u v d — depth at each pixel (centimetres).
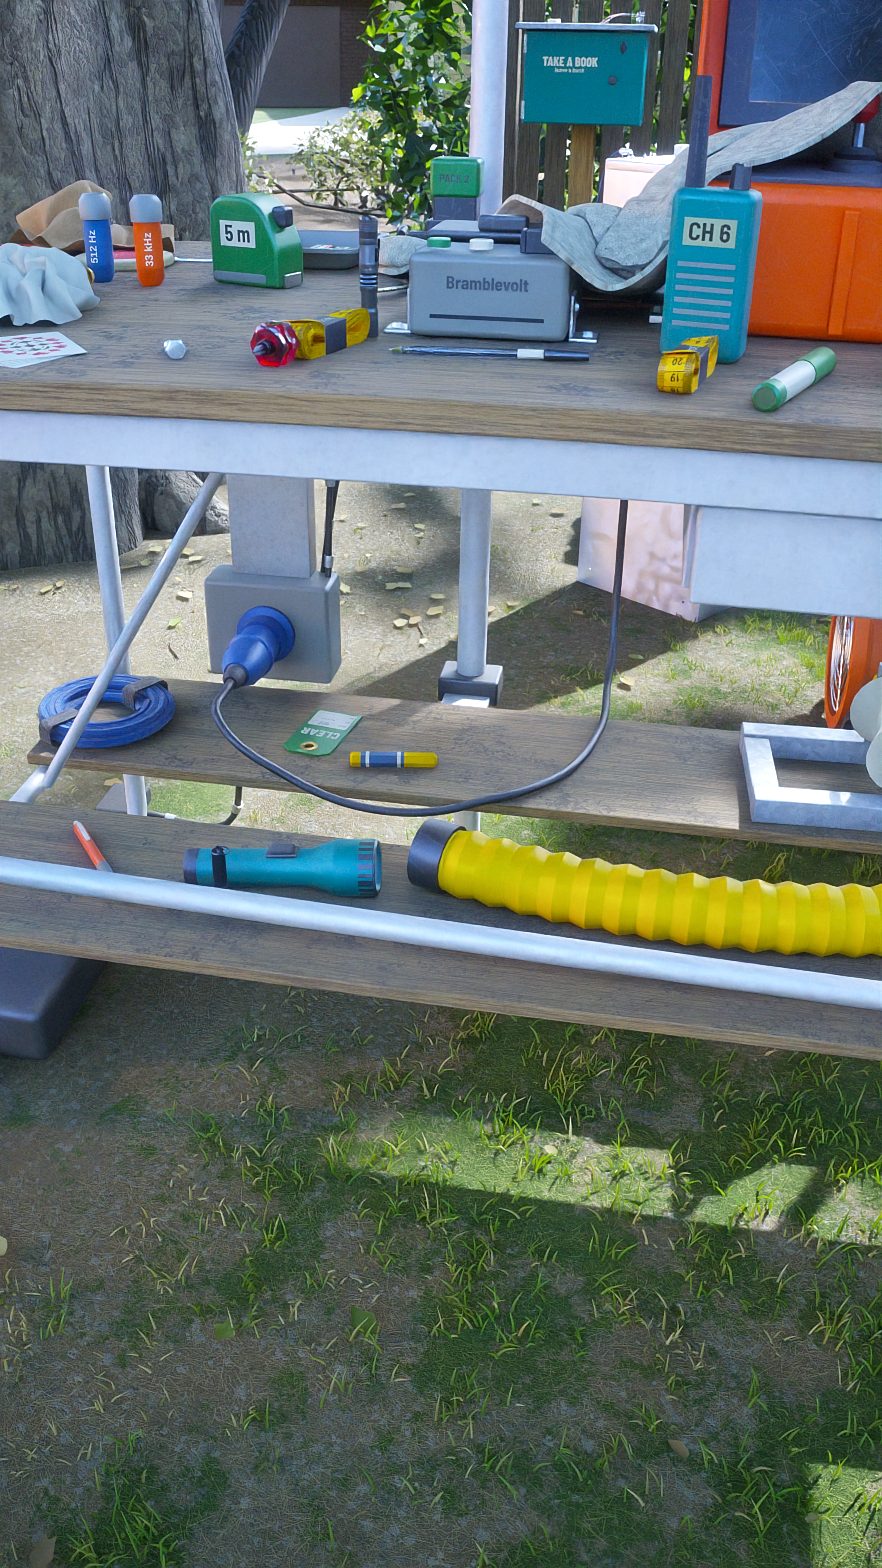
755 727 149.2
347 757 148.0
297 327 86.6
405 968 114.4
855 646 191.3
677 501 80.0
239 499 151.9
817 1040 106.5
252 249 113.9
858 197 90.6
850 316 94.5
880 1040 106.4
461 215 129.0
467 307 93.2
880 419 76.1
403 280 119.6
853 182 91.0
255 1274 115.9
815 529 80.4
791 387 77.9
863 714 141.7
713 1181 124.8
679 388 79.8
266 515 152.3
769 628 247.8
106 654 235.3
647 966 109.3
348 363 87.4
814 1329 111.5
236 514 152.9
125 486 282.2
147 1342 110.0
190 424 83.4
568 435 78.2
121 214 281.2
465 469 81.5
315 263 124.4
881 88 93.1
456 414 78.8
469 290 92.6
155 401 82.0
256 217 112.2
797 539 80.9
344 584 264.0
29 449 86.4
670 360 79.3
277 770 138.3
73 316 99.9
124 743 148.6
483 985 112.5
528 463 80.5
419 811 138.3
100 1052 142.5
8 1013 137.6
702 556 82.6
